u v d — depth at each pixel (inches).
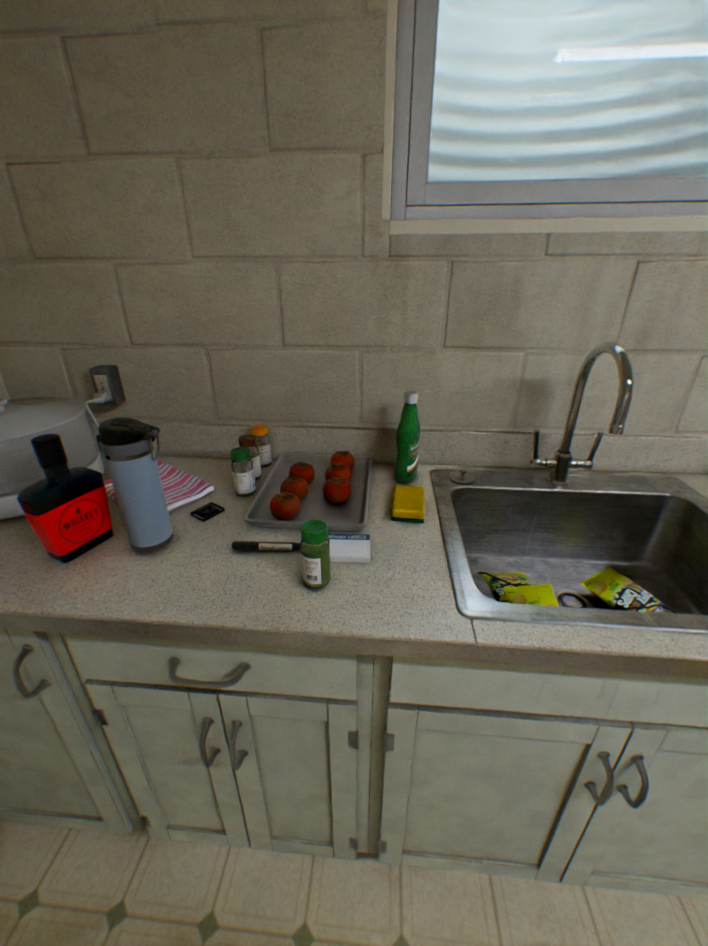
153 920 39.06
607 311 37.84
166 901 40.23
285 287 39.33
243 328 41.39
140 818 39.39
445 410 43.23
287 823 38.40
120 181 36.68
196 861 42.93
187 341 42.44
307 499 38.58
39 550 31.97
